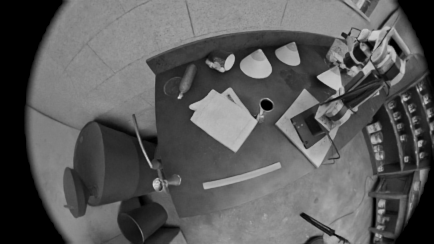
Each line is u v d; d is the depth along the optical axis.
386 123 0.844
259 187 0.329
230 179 0.338
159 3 0.228
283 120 0.386
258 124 0.401
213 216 0.989
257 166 0.353
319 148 0.348
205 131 0.393
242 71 0.484
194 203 0.310
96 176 0.333
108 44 0.246
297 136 0.366
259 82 0.463
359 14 0.287
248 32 0.450
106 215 0.435
